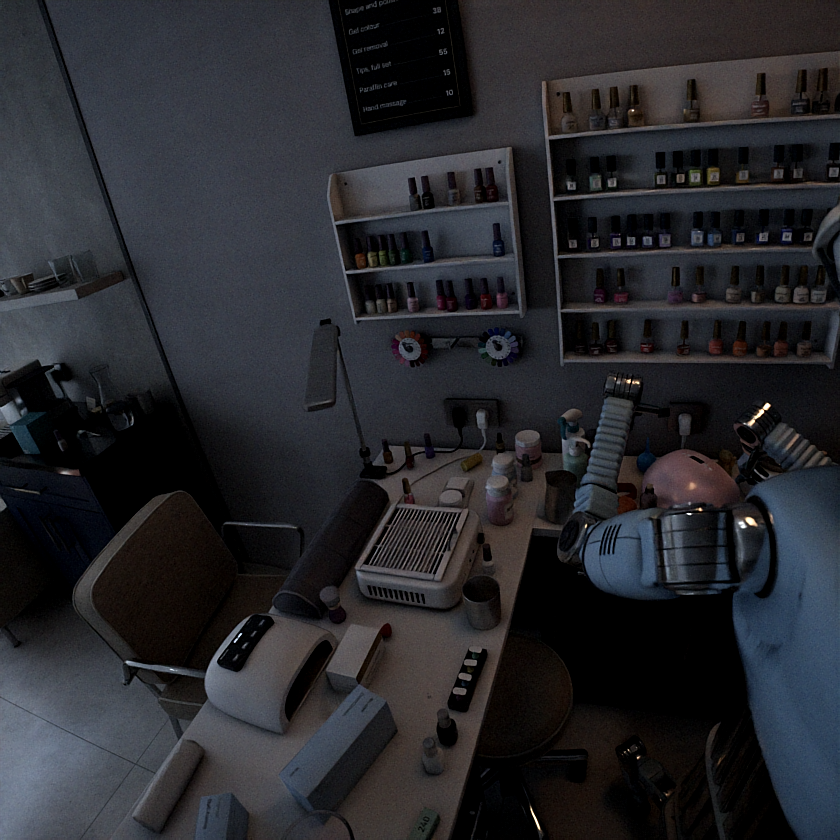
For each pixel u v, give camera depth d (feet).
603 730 4.849
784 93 2.962
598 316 4.150
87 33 4.265
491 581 3.329
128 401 6.320
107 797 4.849
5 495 6.235
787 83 2.929
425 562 3.698
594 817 4.152
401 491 4.764
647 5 3.003
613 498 2.944
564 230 3.902
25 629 7.194
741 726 2.186
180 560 4.663
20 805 4.823
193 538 4.881
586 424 4.712
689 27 2.989
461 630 3.314
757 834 1.929
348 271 4.455
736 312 3.764
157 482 6.177
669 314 3.950
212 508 7.088
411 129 3.909
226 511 7.105
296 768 2.336
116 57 4.308
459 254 4.268
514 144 3.735
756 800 1.998
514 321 4.449
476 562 3.836
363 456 4.957
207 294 5.354
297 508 6.582
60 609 7.505
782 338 3.610
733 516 1.860
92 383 6.750
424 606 3.493
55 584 8.054
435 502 4.545
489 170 3.738
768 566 1.749
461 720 2.760
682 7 2.944
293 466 6.218
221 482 6.838
